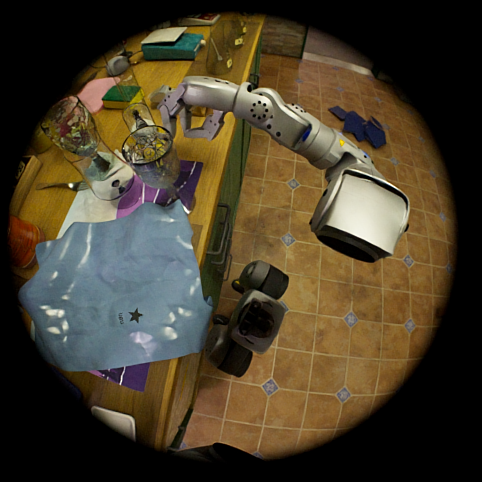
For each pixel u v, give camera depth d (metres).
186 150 0.451
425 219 1.369
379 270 1.247
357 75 1.979
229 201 0.756
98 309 0.330
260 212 1.391
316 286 1.222
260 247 1.308
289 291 1.214
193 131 0.336
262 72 1.938
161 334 0.311
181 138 0.464
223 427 0.968
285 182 1.472
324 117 1.706
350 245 0.165
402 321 1.134
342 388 1.024
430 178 1.500
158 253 0.344
